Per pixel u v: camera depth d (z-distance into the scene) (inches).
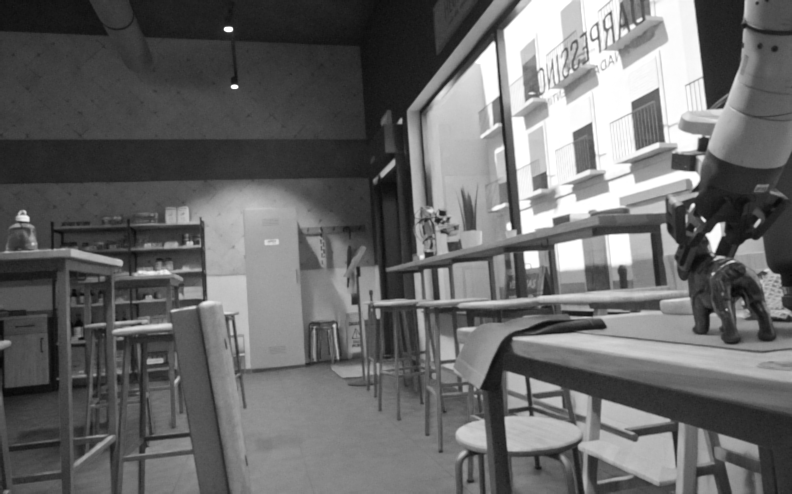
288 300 248.34
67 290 74.81
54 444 90.29
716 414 19.21
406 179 214.73
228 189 266.48
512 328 33.71
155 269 246.22
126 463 113.62
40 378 223.80
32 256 72.91
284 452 113.68
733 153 22.22
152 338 81.56
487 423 39.45
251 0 238.19
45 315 225.90
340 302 274.53
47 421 164.65
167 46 265.87
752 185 22.48
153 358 251.13
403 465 99.89
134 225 241.97
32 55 250.82
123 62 260.21
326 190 278.22
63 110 251.81
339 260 276.43
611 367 22.88
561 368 29.23
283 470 101.79
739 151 22.01
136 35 217.31
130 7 202.93
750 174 22.24
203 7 240.98
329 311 272.76
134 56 229.25
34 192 245.67
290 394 181.99
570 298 59.85
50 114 250.32
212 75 269.80
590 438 65.91
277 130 275.05
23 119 247.39
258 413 154.88
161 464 111.14
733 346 21.25
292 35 272.61
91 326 124.78
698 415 20.02
